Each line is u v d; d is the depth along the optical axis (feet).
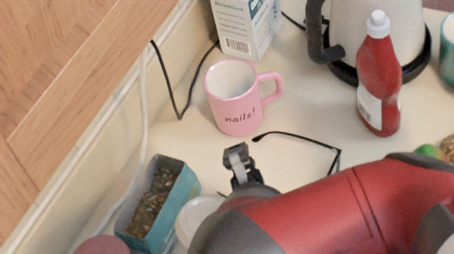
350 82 3.501
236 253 1.406
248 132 3.383
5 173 1.220
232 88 3.513
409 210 1.327
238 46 3.739
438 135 3.189
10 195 1.243
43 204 2.893
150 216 3.000
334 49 3.428
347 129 3.318
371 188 1.432
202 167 3.306
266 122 3.442
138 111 3.409
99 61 1.427
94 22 1.393
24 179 1.273
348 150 3.226
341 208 1.426
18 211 1.272
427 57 3.467
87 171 3.100
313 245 1.401
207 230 1.509
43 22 1.260
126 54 1.515
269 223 1.452
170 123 3.547
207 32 3.928
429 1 4.856
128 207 2.970
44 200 2.902
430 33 3.584
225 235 1.447
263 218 1.469
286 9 4.027
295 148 3.292
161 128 3.532
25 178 1.275
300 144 3.304
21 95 1.253
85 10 1.391
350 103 3.433
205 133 3.459
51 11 1.274
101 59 1.432
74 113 1.381
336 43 3.493
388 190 1.404
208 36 3.950
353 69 3.479
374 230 1.389
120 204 3.196
